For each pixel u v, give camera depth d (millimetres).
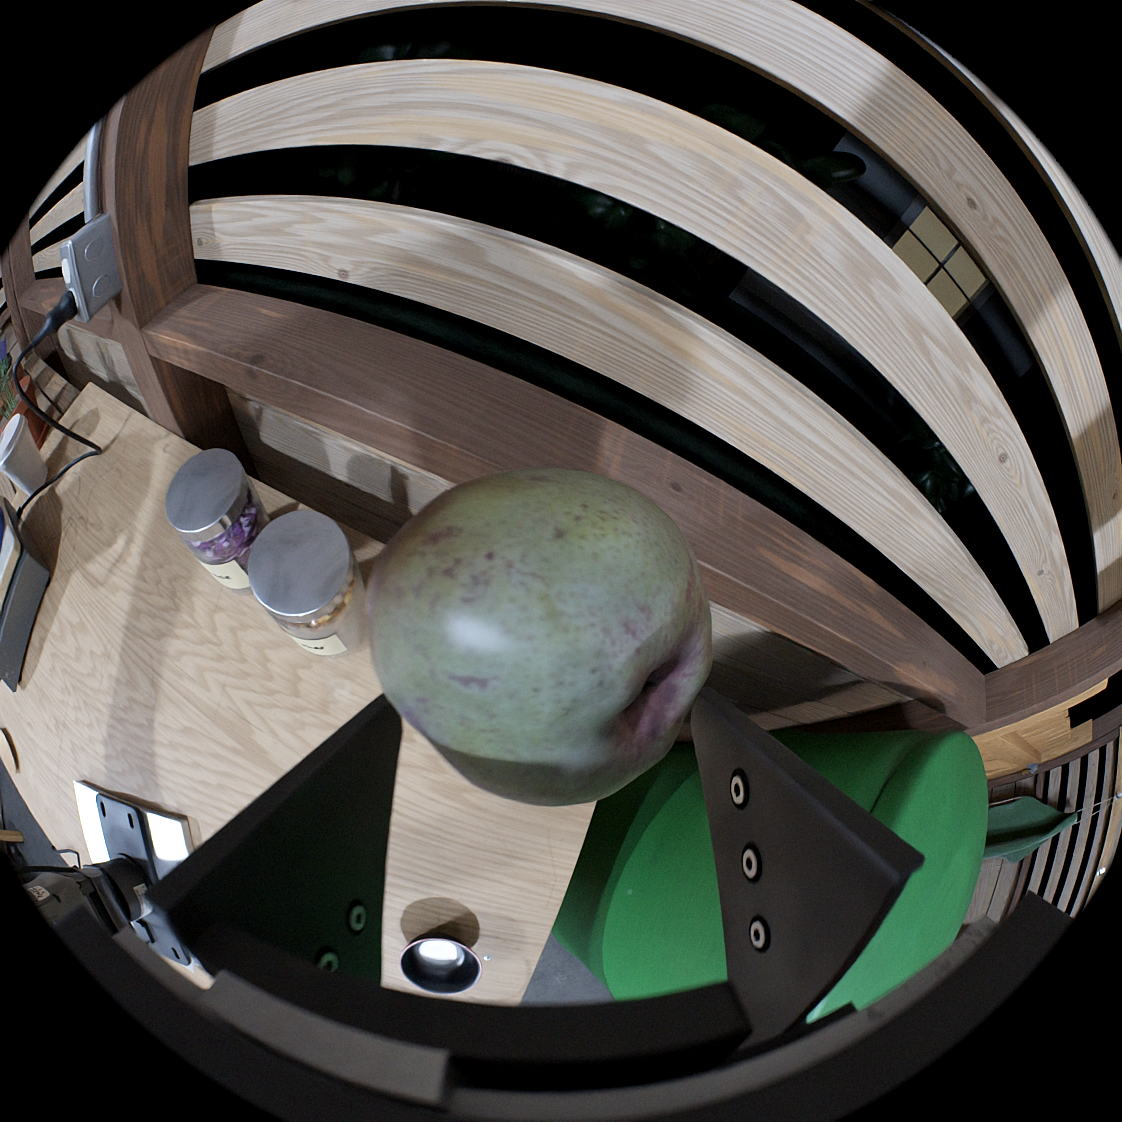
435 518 66
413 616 58
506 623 54
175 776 213
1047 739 432
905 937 116
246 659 293
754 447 276
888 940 118
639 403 1934
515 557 58
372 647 74
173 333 206
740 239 159
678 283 1893
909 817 175
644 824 393
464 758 63
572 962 832
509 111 121
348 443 423
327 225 196
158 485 312
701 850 301
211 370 231
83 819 108
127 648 236
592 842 453
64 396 298
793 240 147
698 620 71
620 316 226
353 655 333
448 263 219
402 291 243
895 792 202
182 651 267
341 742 61
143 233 120
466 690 56
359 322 267
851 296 157
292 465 500
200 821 206
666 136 120
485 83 104
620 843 401
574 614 55
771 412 246
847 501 279
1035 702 260
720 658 597
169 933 100
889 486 249
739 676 638
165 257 169
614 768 65
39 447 242
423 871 267
